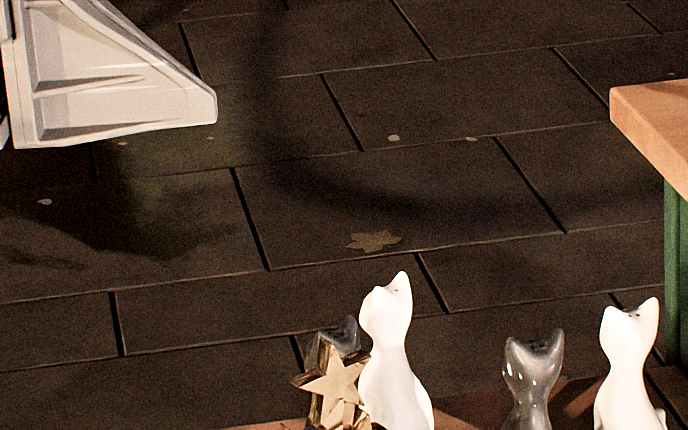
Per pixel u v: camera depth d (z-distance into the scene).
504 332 3.611
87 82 0.857
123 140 4.702
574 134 4.548
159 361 3.588
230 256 4.014
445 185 4.302
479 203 4.194
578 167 4.354
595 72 4.952
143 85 0.865
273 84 5.024
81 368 3.581
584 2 5.524
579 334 3.584
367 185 4.331
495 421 1.289
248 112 4.835
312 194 4.302
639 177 4.277
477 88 4.893
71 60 0.859
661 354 3.491
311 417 1.084
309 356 1.170
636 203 4.142
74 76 0.862
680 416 1.280
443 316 3.690
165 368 3.560
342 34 5.385
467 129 4.624
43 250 4.105
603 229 4.024
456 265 3.904
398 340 1.236
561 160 4.400
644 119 1.285
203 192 4.354
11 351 3.666
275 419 3.354
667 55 5.042
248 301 3.805
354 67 5.110
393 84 4.963
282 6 5.672
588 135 4.536
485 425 1.285
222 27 5.516
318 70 5.105
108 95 0.866
